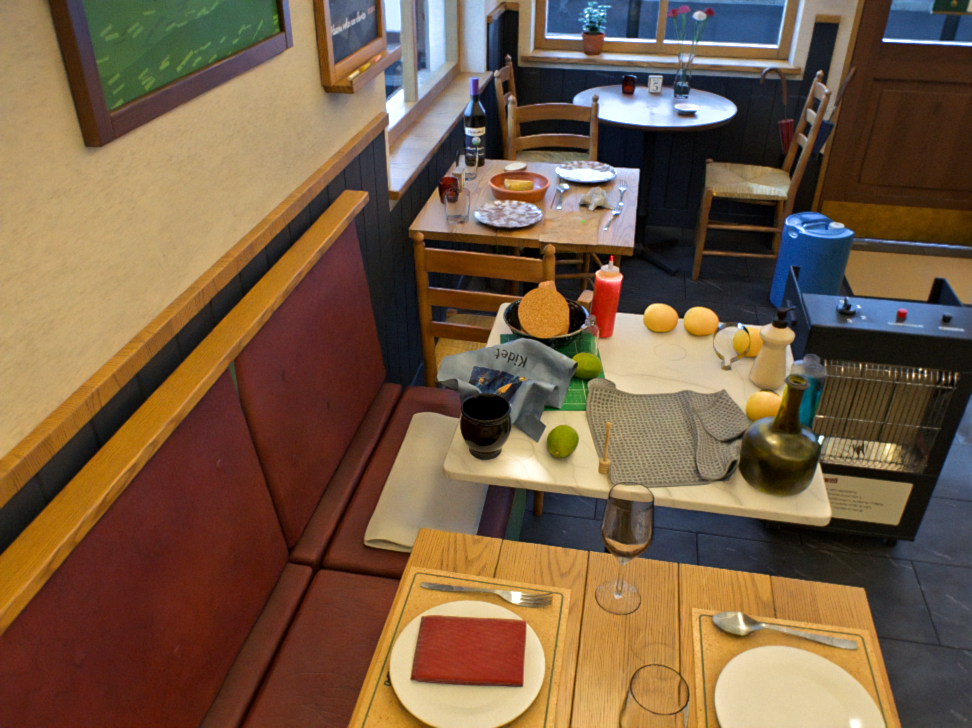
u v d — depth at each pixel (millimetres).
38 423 1022
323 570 1640
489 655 1094
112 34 1064
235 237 1492
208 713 1365
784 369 1673
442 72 3438
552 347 1776
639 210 3872
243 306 1453
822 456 2206
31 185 967
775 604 1209
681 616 1188
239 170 1480
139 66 1129
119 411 1170
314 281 1748
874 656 1124
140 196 1187
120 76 1090
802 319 2091
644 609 1199
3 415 960
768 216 4070
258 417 1510
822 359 2067
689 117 3433
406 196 2566
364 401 2038
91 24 1022
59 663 1008
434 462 1916
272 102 1584
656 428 1572
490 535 1724
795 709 1043
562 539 2369
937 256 4041
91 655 1064
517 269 2001
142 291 1217
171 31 1197
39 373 1014
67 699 1021
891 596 2190
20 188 950
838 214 4161
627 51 4064
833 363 2103
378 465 1918
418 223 2440
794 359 2136
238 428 1436
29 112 951
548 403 1615
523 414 1595
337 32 1844
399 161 2617
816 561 2298
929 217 4083
